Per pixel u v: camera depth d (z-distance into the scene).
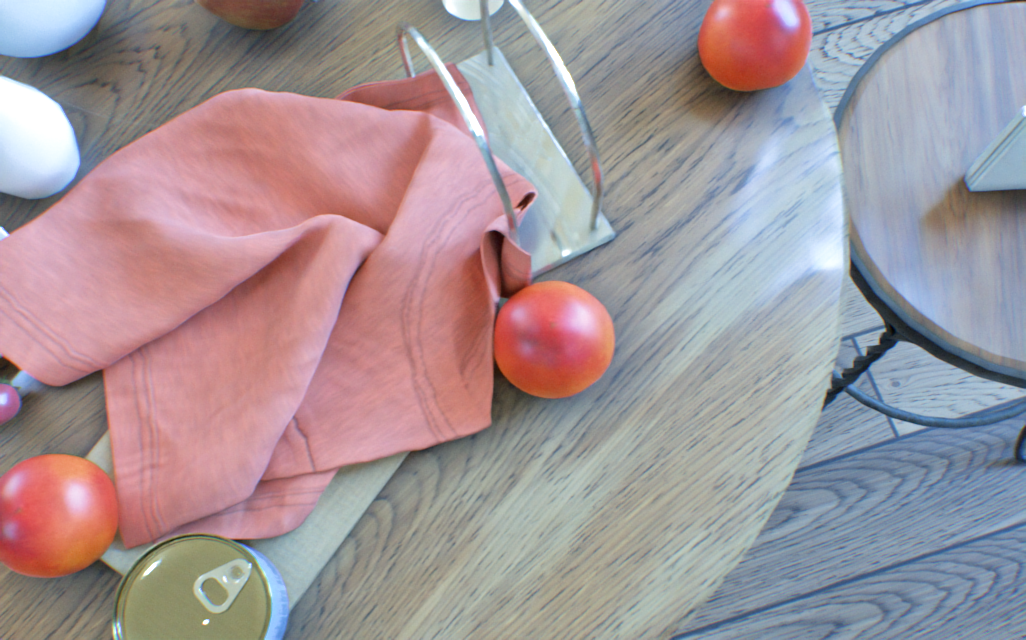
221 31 0.603
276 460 0.521
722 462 0.525
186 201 0.568
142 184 0.567
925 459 1.264
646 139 0.576
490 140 0.573
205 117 0.574
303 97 0.561
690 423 0.531
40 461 0.491
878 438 1.273
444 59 0.593
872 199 0.868
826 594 1.223
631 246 0.559
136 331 0.534
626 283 0.553
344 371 0.533
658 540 0.516
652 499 0.521
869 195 0.869
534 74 0.589
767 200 0.564
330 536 0.517
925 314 0.839
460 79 0.563
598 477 0.525
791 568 1.233
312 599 0.512
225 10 0.565
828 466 1.265
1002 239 0.856
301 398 0.514
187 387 0.536
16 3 0.547
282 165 0.567
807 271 0.552
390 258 0.515
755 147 0.573
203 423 0.524
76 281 0.553
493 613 0.508
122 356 0.541
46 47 0.571
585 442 0.530
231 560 0.481
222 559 0.481
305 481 0.511
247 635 0.471
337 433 0.519
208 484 0.506
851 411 1.283
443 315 0.524
